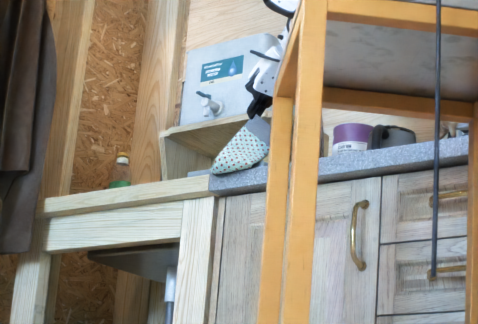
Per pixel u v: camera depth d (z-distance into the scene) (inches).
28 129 107.43
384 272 82.39
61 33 125.68
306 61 57.50
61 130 120.45
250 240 91.59
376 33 63.63
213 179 93.93
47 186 119.15
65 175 118.59
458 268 76.51
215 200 95.39
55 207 105.76
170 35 137.63
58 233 106.58
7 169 106.83
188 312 93.19
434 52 65.49
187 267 94.78
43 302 106.81
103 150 131.97
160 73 136.70
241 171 92.22
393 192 84.01
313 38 57.94
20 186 107.69
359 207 85.58
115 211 102.44
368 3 58.91
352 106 72.08
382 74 69.52
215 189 93.47
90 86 131.51
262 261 68.32
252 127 94.65
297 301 53.59
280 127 70.90
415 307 79.81
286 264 54.54
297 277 53.95
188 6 139.37
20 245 105.04
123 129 135.35
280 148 70.47
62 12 126.77
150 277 113.86
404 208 83.33
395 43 64.75
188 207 96.78
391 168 83.62
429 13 59.04
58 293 122.90
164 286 123.81
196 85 120.07
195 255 94.61
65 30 125.37
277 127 70.88
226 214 93.94
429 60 66.71
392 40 64.37
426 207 81.85
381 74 69.54
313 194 55.32
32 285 106.77
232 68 117.41
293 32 63.59
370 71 69.22
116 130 134.29
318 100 56.88
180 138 121.21
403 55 66.34
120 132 134.84
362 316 82.44
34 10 111.47
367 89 72.22
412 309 79.92
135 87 138.16
